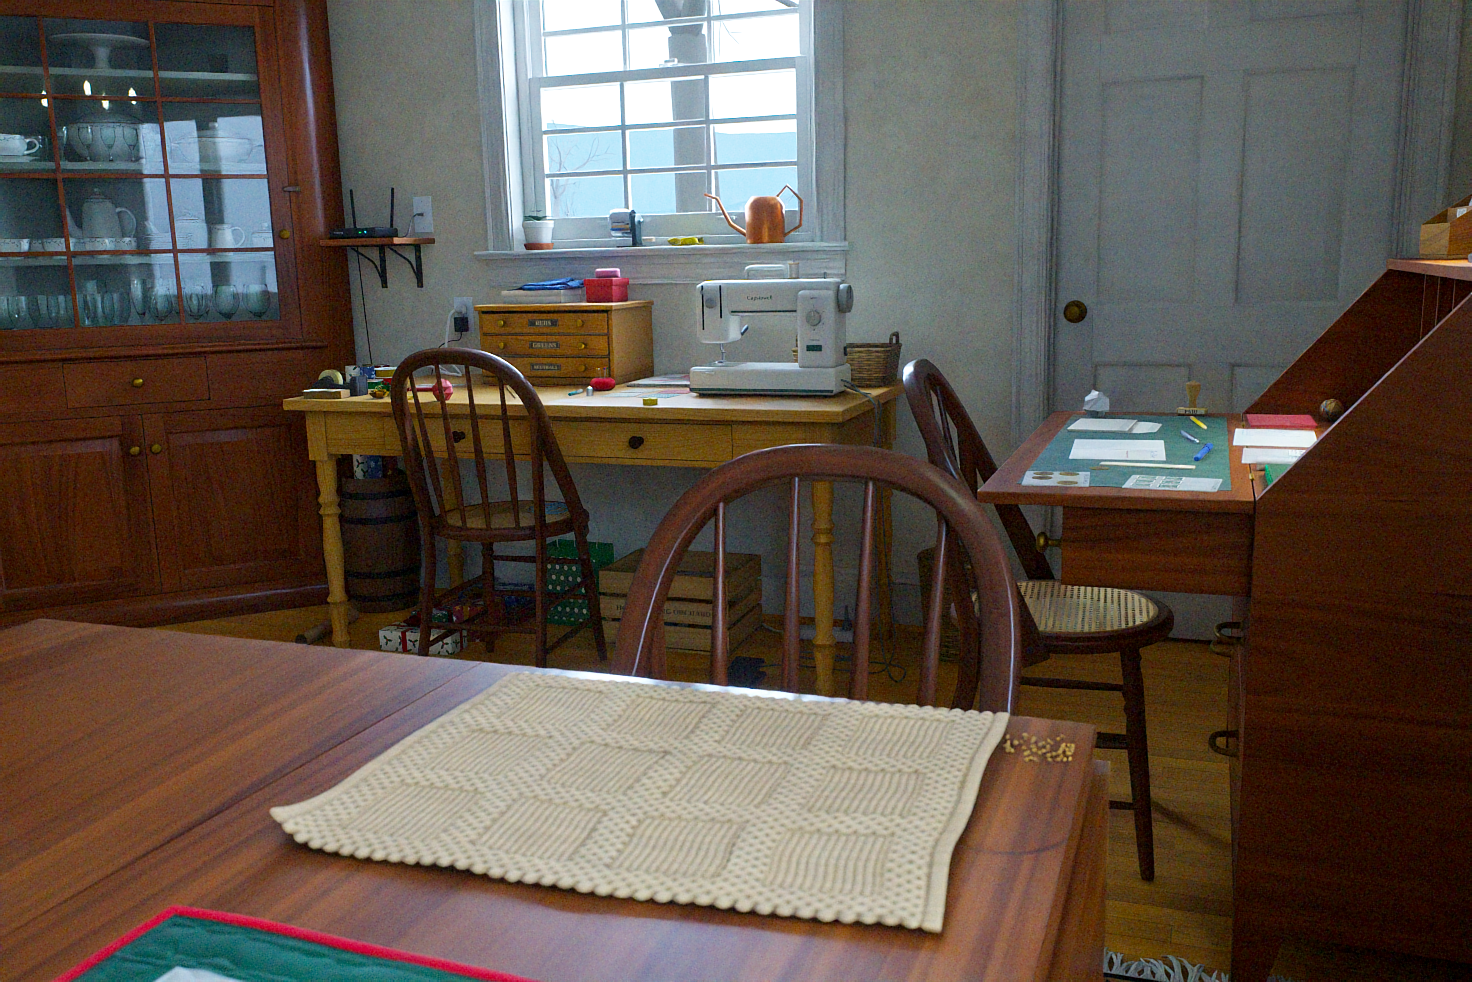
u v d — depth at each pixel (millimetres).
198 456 4019
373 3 4035
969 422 2550
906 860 786
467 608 3767
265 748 1015
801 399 3166
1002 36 3394
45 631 1364
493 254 3993
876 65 3524
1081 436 2438
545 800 894
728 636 3572
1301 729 1824
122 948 716
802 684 3336
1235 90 3299
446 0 3944
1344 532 1755
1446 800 1774
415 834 847
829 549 3067
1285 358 3376
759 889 757
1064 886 825
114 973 691
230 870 811
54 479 3860
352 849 824
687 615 3602
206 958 704
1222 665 3403
